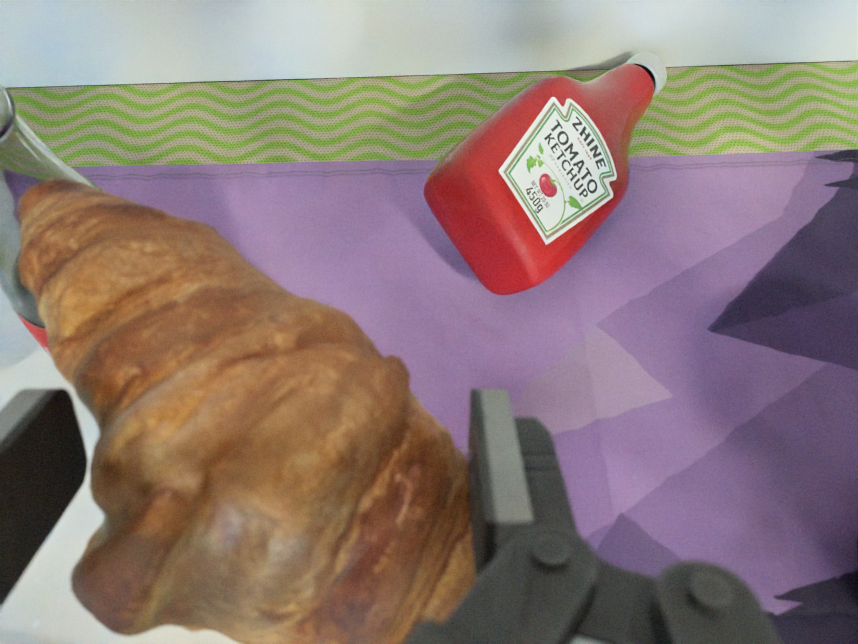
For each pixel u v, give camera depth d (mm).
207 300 133
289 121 457
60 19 428
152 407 119
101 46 446
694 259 402
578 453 345
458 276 396
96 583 113
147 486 115
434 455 130
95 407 133
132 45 446
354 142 448
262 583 116
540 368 368
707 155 442
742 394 361
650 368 368
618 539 324
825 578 316
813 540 324
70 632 304
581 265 400
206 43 448
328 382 119
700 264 400
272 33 443
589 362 370
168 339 128
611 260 402
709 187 429
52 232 142
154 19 431
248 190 427
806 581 315
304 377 119
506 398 124
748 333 378
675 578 86
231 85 474
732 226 414
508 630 79
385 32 447
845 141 449
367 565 119
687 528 327
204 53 454
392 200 424
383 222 415
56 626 306
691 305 387
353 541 120
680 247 406
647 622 86
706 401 359
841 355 372
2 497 110
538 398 359
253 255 403
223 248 149
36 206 156
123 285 133
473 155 322
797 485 337
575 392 361
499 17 441
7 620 307
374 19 438
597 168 370
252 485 112
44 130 453
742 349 373
